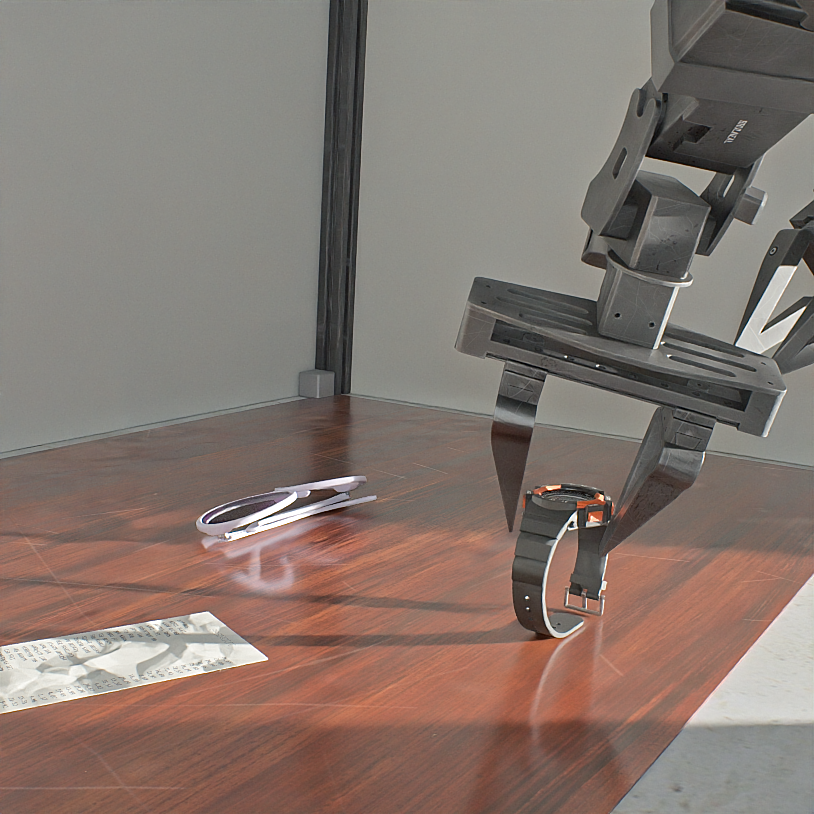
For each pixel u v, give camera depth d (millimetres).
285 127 1123
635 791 410
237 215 1080
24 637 516
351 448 954
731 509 816
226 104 1044
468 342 511
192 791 391
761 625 582
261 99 1086
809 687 510
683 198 482
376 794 396
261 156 1098
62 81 878
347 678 492
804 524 785
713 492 865
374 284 1203
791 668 531
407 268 1179
